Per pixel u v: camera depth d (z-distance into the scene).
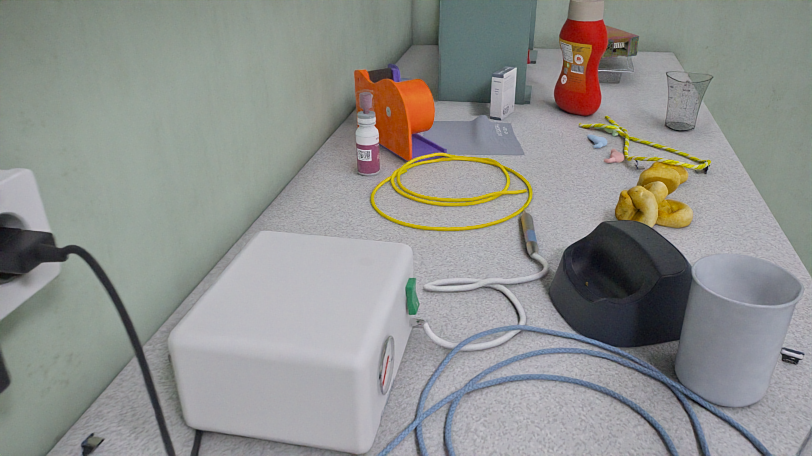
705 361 0.486
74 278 0.487
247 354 0.431
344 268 0.510
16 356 0.438
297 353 0.424
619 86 1.256
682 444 0.467
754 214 0.779
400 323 0.515
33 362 0.453
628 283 0.582
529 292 0.641
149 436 0.482
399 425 0.488
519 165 0.922
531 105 1.161
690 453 0.460
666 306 0.554
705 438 0.472
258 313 0.459
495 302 0.627
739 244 0.717
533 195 0.835
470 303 0.626
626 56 1.330
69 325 0.486
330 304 0.468
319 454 0.465
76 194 0.481
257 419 0.456
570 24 1.047
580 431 0.480
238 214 0.747
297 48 0.880
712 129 1.038
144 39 0.546
